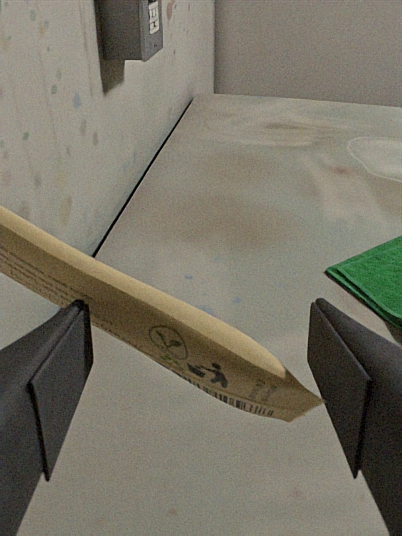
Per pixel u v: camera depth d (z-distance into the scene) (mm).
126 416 315
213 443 299
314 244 483
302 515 259
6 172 313
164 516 259
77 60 399
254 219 522
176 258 463
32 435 88
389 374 89
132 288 129
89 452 292
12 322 339
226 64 1138
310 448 295
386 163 648
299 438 301
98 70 448
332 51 1076
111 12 429
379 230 505
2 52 288
